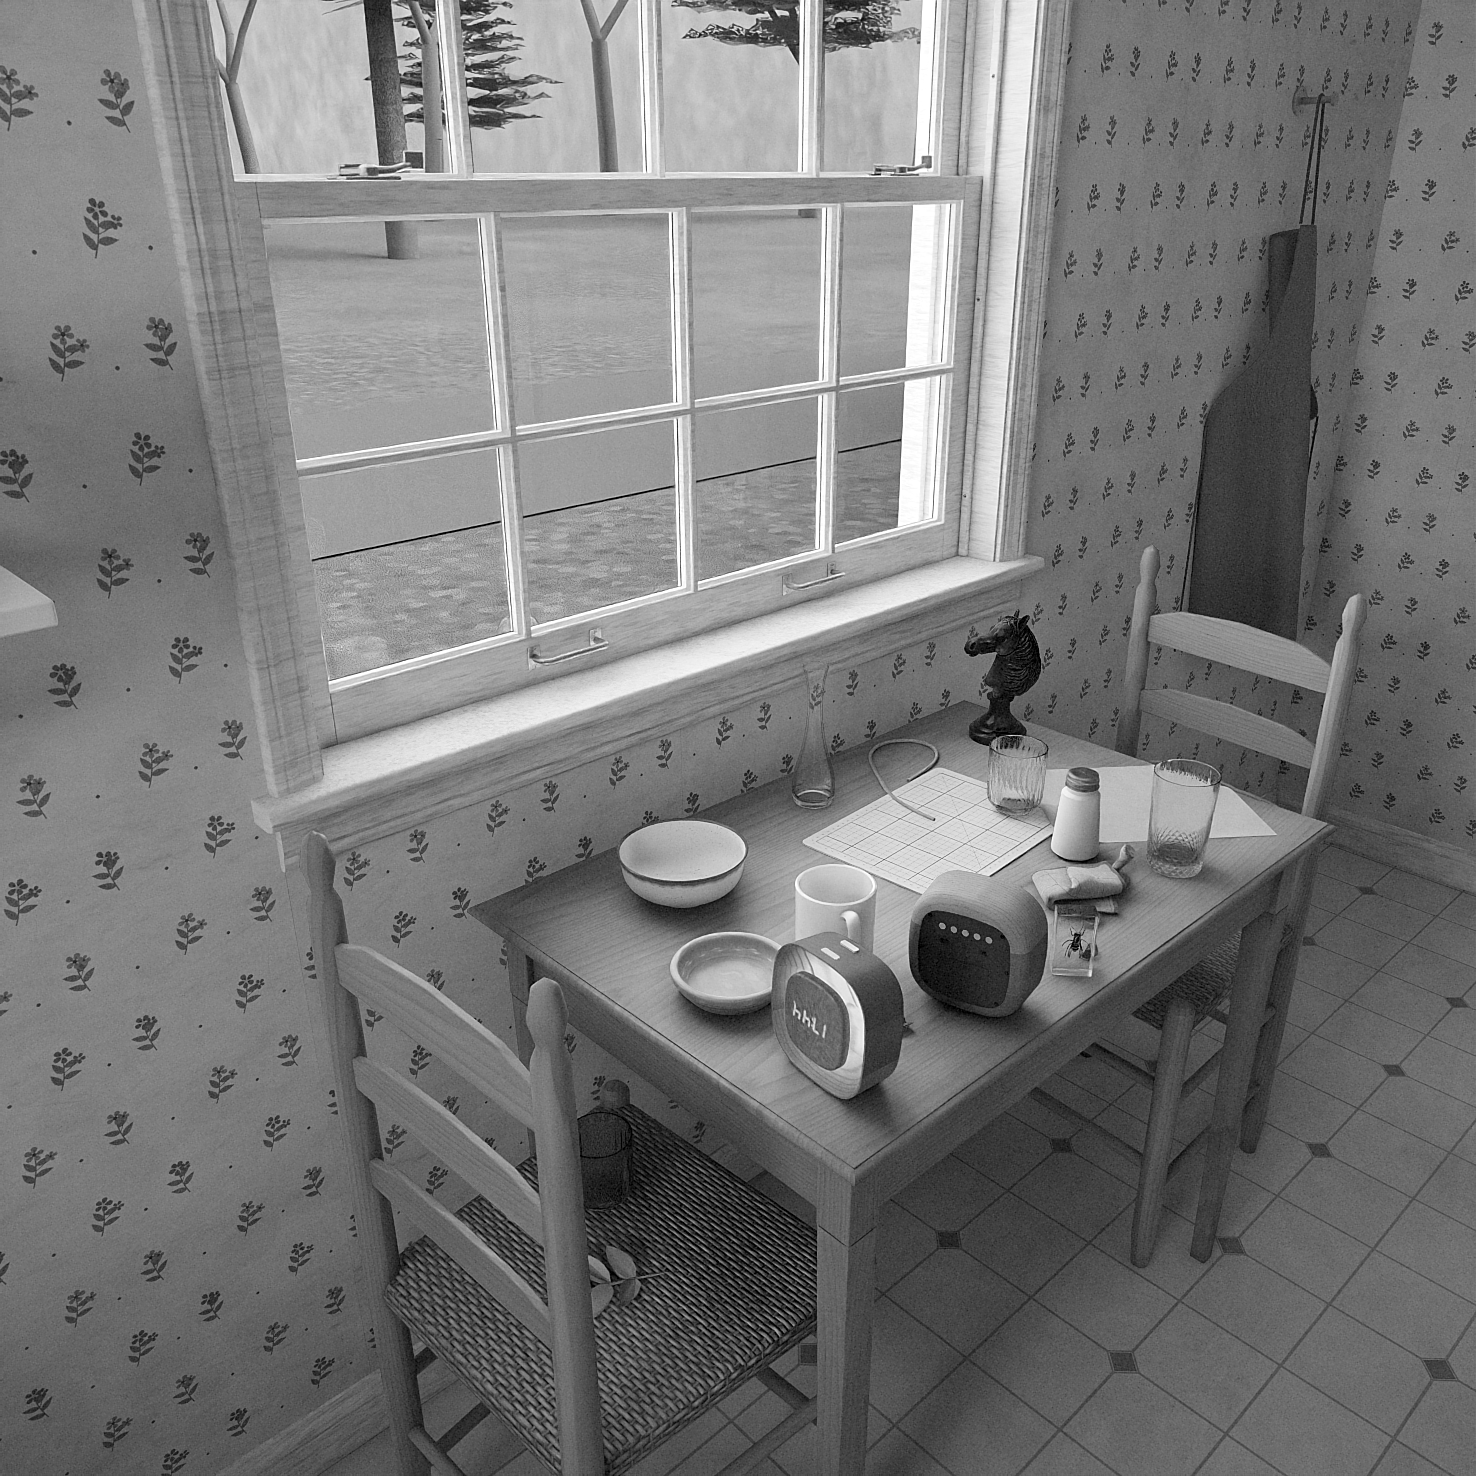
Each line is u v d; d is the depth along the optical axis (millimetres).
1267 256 2387
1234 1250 1950
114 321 1079
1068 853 1543
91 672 1151
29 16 976
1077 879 1443
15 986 1188
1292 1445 1651
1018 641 1830
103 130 1032
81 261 1049
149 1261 1373
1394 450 2779
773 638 1735
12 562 1080
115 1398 1395
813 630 1764
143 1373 1410
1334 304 2636
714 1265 1351
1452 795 2896
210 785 1261
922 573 2013
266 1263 1482
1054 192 1869
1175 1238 1972
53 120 1007
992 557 2068
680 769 1712
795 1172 1194
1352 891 2919
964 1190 2067
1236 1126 1826
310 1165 1483
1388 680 2928
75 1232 1304
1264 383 2415
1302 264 2345
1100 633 2375
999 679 1847
